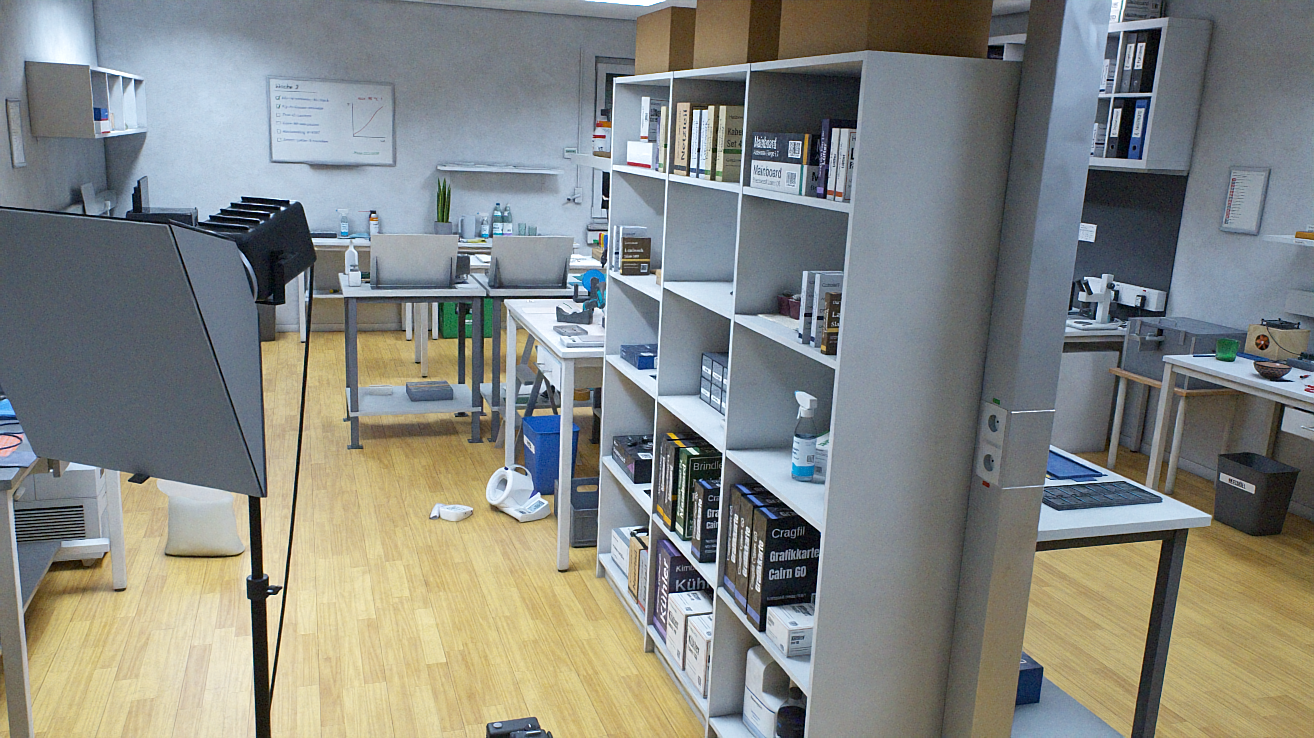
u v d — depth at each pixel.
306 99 8.121
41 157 5.871
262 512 4.656
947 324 2.270
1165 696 3.455
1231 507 5.034
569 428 4.039
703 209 3.266
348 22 8.095
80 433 1.486
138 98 7.713
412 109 8.386
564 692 3.296
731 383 2.789
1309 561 4.672
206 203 8.076
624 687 3.341
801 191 2.373
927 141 2.153
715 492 3.038
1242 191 5.505
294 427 5.927
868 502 2.313
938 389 2.302
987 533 2.328
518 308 4.827
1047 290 2.192
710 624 3.159
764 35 2.719
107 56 7.652
